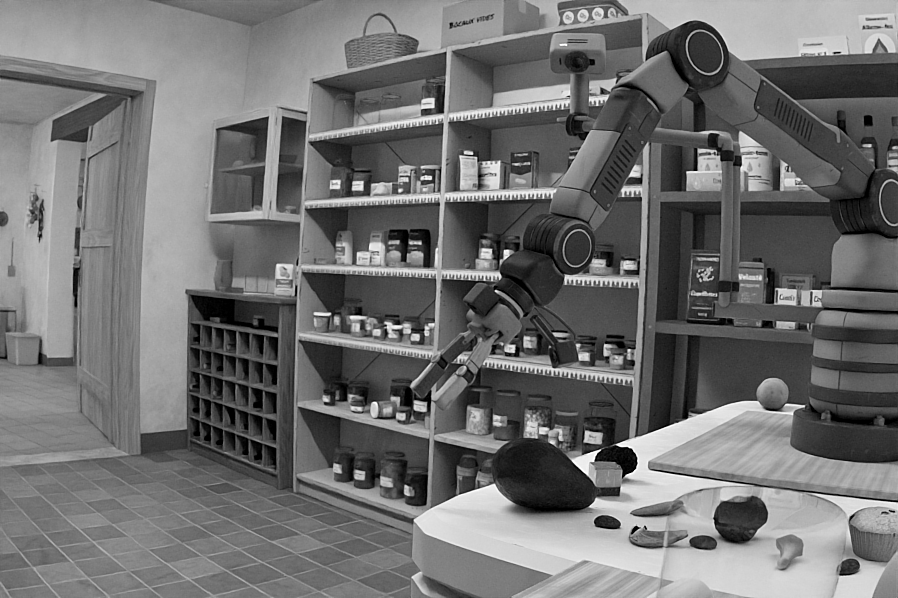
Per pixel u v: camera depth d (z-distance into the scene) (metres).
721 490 0.791
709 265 2.251
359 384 3.737
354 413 3.382
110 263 4.169
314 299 3.653
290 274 3.764
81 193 16.481
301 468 3.618
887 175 0.881
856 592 0.473
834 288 0.941
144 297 4.046
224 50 4.354
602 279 2.528
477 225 3.163
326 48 3.983
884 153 2.135
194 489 3.483
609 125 0.797
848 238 0.938
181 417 4.250
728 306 1.077
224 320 4.208
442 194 3.005
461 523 0.678
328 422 3.747
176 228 4.189
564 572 0.471
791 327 2.062
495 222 3.207
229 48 4.381
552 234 0.767
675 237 2.599
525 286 0.764
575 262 0.773
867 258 0.884
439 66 3.238
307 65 4.087
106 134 4.453
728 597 0.416
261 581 2.462
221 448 4.033
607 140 0.786
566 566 0.583
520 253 0.790
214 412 4.063
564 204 0.791
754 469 0.835
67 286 7.043
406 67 3.276
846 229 0.944
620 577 0.460
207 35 4.250
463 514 0.706
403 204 3.394
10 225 7.378
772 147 0.887
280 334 3.615
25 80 3.507
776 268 2.403
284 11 4.214
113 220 4.150
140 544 2.656
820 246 2.296
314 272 3.516
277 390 3.627
